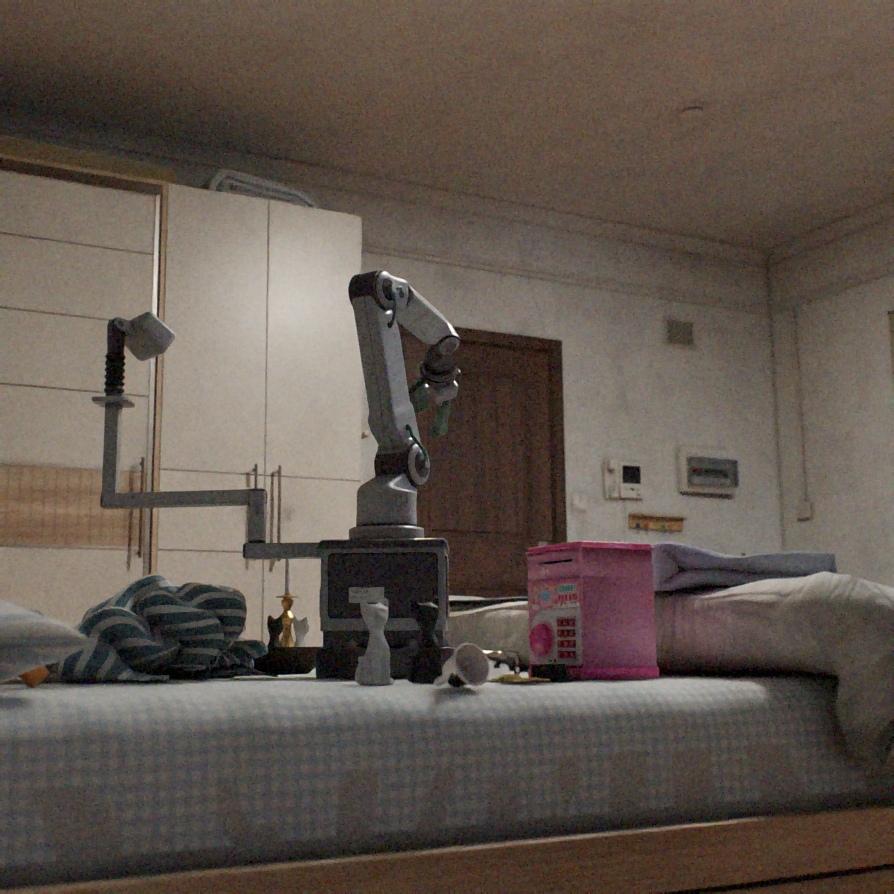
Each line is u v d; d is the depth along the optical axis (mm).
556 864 1282
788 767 1523
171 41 4353
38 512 4150
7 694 1327
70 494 4210
